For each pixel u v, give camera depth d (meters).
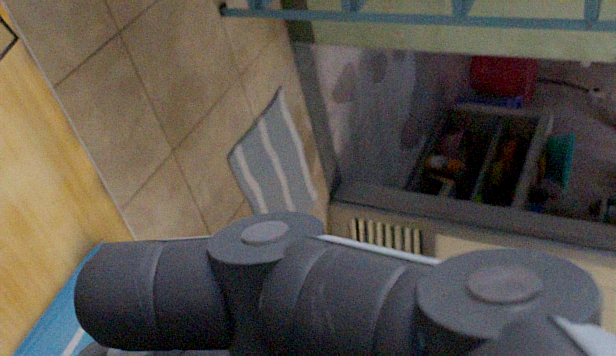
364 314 0.066
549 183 4.220
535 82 5.084
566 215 3.983
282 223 0.085
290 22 2.337
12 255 0.557
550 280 0.061
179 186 1.926
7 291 0.557
